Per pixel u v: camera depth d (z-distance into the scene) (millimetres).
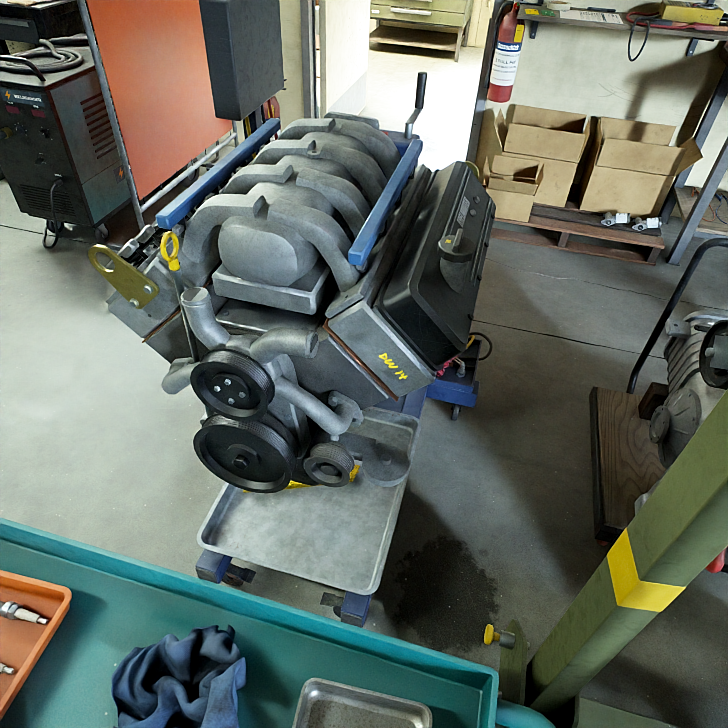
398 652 624
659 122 2952
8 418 1916
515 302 2552
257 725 597
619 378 2202
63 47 2560
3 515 1643
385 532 1460
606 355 2302
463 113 4414
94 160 2506
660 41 2717
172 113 2509
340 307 787
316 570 1376
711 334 635
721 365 589
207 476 1776
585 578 1577
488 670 596
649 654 1431
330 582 1312
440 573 1569
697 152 2751
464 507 1732
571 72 2908
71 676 624
